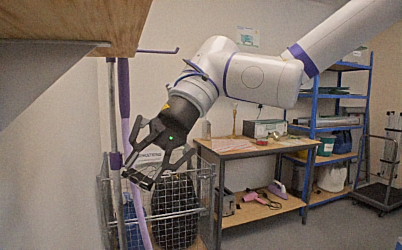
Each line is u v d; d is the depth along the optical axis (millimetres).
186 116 385
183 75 416
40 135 455
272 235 1797
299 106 2402
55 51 264
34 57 256
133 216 1446
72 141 757
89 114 1188
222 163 1492
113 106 638
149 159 1840
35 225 388
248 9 1998
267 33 2111
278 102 366
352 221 1929
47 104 508
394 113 2457
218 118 2058
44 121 483
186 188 1524
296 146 1673
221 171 1499
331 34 401
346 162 2565
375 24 364
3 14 164
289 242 1689
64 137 653
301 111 2425
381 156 2496
